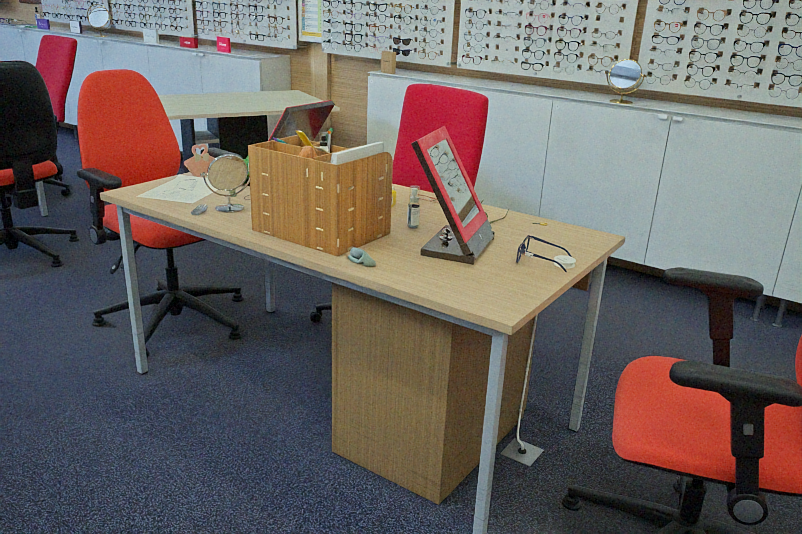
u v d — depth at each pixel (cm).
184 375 271.2
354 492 213.1
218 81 495.2
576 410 243.3
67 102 613.0
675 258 345.3
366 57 452.3
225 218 222.2
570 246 210.6
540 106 362.1
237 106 399.5
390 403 207.8
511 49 381.1
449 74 421.1
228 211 227.4
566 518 206.3
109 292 338.0
